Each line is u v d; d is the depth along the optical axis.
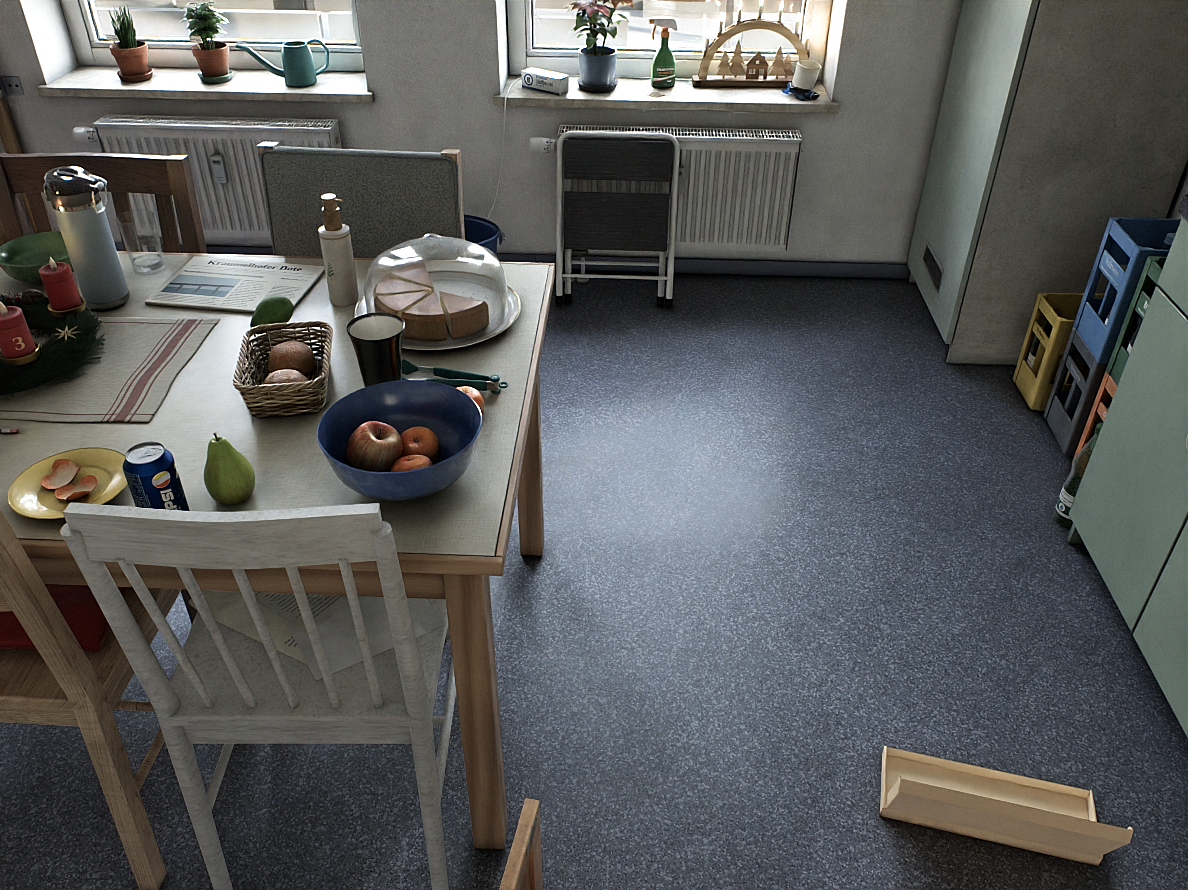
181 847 1.765
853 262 3.586
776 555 2.399
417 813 1.823
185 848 1.763
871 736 1.970
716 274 3.628
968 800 1.663
